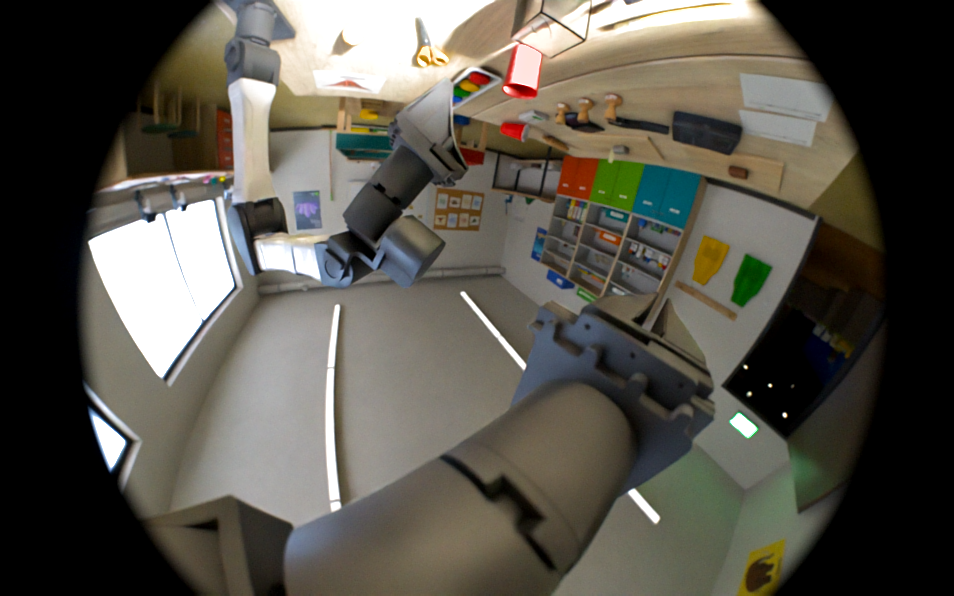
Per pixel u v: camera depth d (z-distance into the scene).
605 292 2.860
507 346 3.164
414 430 1.897
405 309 3.685
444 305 4.016
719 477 1.452
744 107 0.166
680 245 1.905
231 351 1.953
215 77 0.506
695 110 0.262
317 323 2.903
